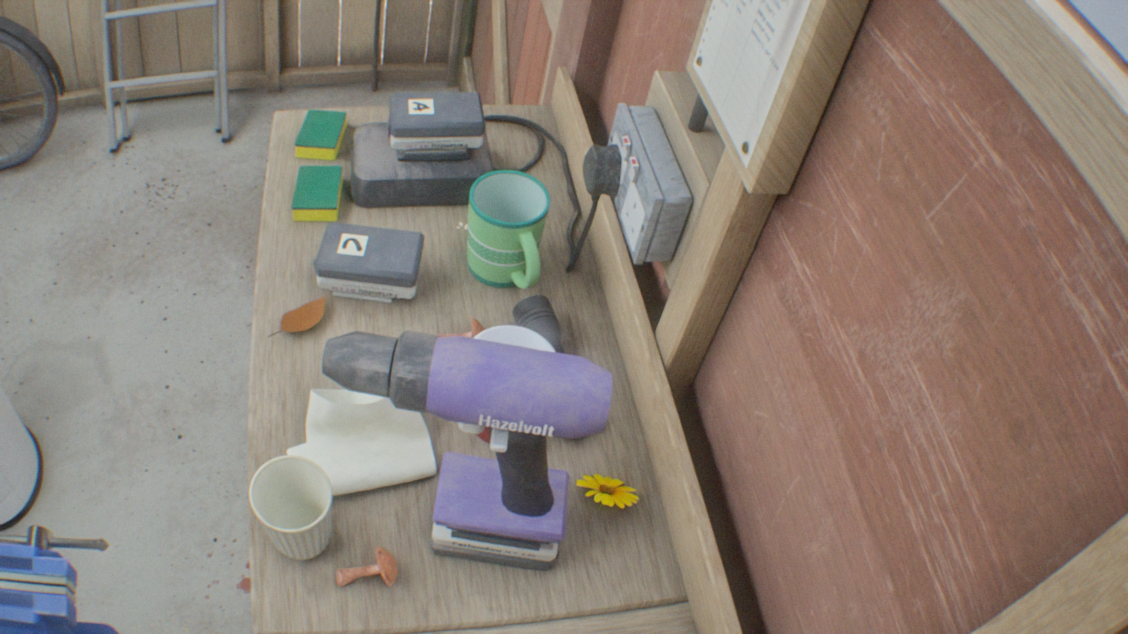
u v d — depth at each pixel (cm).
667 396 83.5
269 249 95.1
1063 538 37.6
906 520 52.7
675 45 89.5
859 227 57.6
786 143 62.3
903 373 53.2
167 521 158.3
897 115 51.8
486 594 74.1
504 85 188.4
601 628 73.9
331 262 88.6
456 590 73.8
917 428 51.7
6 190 206.4
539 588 75.5
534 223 90.4
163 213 212.6
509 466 65.7
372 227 92.9
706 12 70.8
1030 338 40.8
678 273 81.6
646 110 84.1
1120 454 33.7
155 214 211.8
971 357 46.1
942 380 49.0
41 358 174.5
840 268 60.5
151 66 235.3
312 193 98.9
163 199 215.7
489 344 59.3
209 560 155.5
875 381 56.5
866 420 57.7
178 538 156.6
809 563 65.8
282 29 240.6
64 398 169.6
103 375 176.5
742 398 77.9
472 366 57.5
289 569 71.4
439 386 57.2
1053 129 33.6
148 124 235.1
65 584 52.8
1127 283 33.2
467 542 73.1
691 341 83.2
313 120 107.8
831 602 62.1
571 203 109.2
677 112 80.2
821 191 62.4
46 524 148.6
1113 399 34.4
